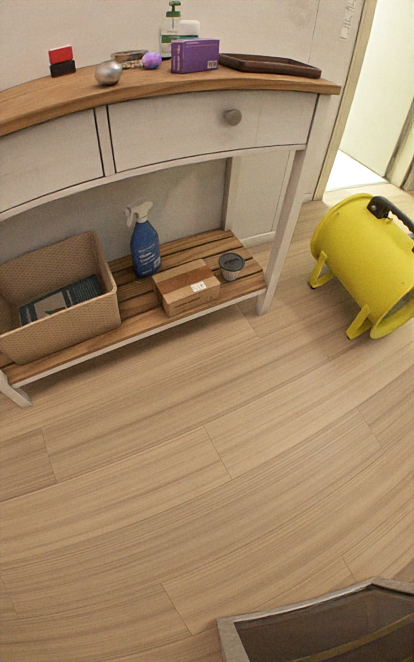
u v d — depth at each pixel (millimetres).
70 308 712
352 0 626
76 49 457
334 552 710
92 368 998
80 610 581
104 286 963
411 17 903
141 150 457
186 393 972
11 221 740
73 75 436
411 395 992
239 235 1266
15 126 309
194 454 869
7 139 327
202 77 379
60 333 772
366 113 1695
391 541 715
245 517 773
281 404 965
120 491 794
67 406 920
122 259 1039
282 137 550
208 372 1015
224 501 797
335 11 538
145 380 988
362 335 1125
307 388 998
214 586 659
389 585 533
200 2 456
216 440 895
